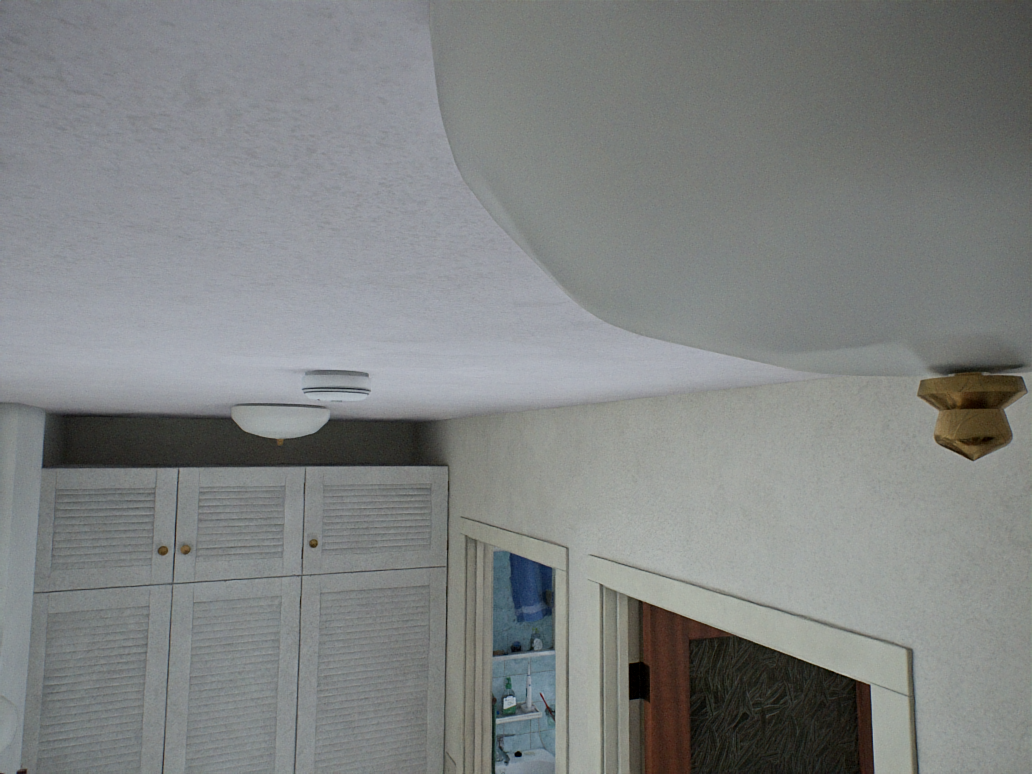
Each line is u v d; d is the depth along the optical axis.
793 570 1.236
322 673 2.799
